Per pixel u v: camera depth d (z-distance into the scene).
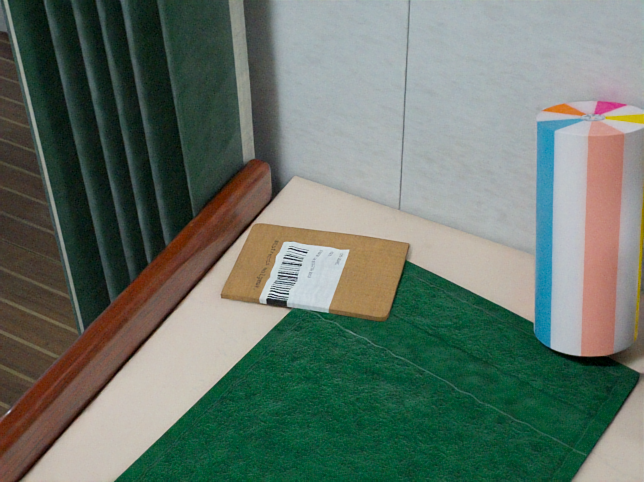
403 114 0.772
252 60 0.812
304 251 0.786
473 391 0.688
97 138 0.828
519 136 0.733
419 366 0.704
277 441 0.660
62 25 0.749
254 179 0.808
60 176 0.862
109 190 0.866
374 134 0.797
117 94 0.756
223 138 0.784
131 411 0.685
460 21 0.700
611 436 0.666
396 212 0.828
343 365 0.705
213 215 0.775
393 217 0.824
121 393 0.696
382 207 0.833
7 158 2.337
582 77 0.681
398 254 0.780
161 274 0.730
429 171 0.792
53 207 0.877
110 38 0.727
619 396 0.684
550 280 0.680
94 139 0.826
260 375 0.701
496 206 0.781
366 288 0.753
